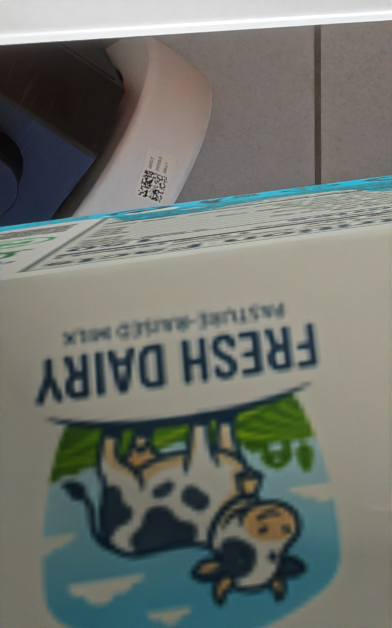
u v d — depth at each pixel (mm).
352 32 1267
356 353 138
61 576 130
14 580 130
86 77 1036
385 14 346
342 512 132
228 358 138
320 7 342
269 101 1266
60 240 180
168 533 132
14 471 134
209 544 131
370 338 139
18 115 1002
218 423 136
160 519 132
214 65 1247
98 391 137
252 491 133
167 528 132
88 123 1026
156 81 1082
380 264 142
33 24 328
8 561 131
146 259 143
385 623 128
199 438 135
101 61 1076
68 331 140
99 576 130
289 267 142
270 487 133
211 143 1264
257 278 141
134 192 1051
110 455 135
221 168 1272
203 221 180
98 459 134
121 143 1052
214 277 142
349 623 128
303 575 130
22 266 152
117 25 333
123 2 332
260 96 1263
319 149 1288
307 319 140
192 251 144
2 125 1001
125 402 137
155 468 134
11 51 1011
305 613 128
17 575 130
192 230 169
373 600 129
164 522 132
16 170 983
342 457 134
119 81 1064
